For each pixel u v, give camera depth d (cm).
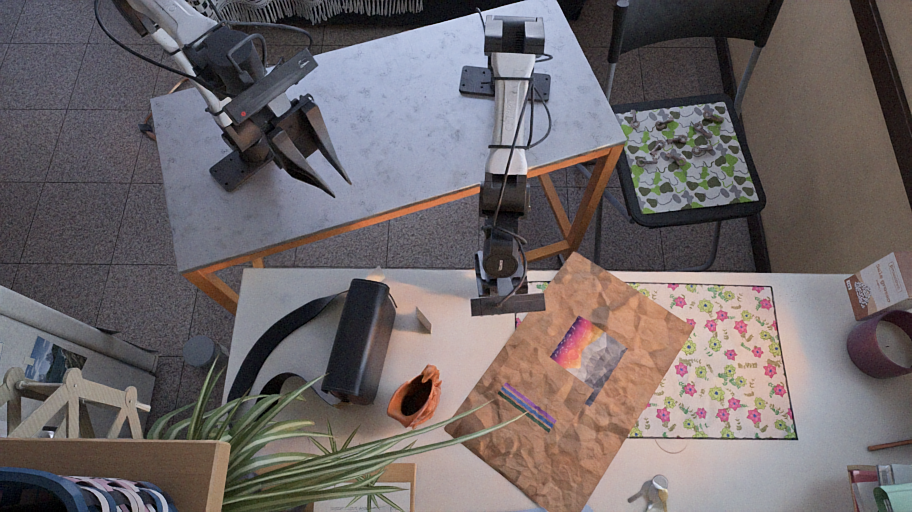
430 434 109.1
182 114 131.7
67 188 214.2
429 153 127.6
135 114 225.8
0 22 242.9
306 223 121.6
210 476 33.7
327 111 131.7
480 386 112.1
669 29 153.9
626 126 168.1
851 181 152.7
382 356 110.1
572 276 120.0
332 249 204.6
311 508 92.8
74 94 229.4
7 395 67.4
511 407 110.4
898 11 136.5
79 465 34.0
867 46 144.7
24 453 34.3
